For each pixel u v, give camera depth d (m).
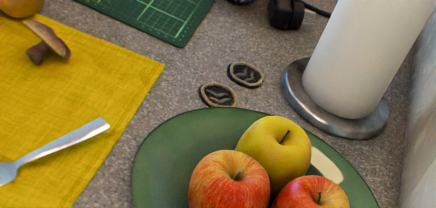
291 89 0.850
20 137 0.651
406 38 0.781
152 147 0.676
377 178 0.810
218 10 0.936
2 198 0.596
